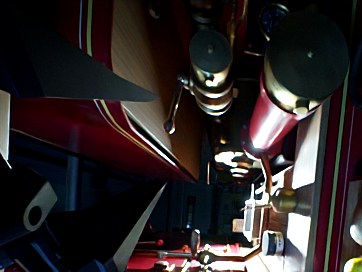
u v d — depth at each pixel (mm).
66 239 109
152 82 527
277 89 365
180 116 856
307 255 474
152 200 140
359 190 408
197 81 451
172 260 784
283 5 434
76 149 705
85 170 6938
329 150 480
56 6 319
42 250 85
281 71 347
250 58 816
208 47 387
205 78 409
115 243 112
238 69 888
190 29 704
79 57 63
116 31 351
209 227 12949
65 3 320
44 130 512
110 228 119
